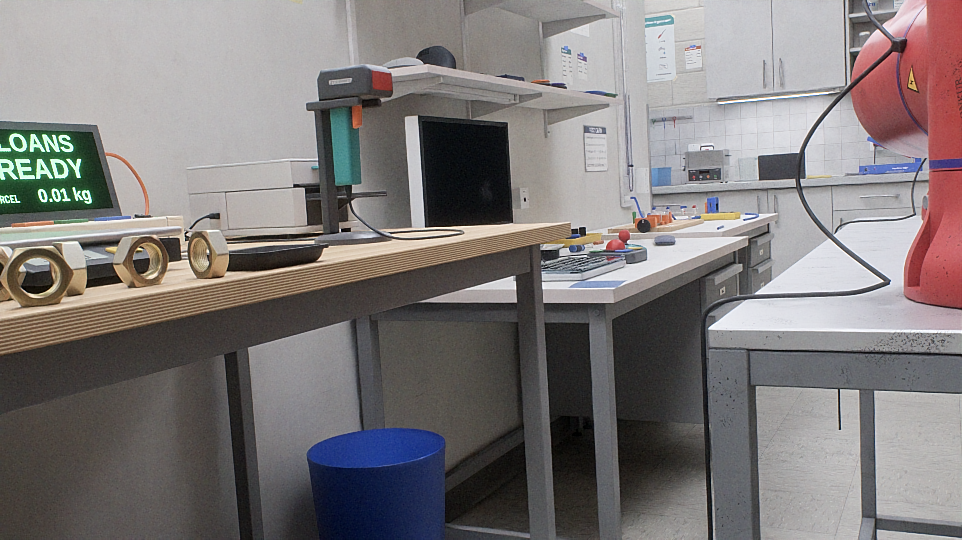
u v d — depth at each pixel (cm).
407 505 190.2
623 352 294.5
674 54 609.0
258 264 90.3
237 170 158.6
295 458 208.3
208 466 184.0
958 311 69.9
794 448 322.0
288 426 206.3
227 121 189.9
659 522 260.8
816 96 572.4
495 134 258.9
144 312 73.5
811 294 81.4
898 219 178.6
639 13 444.9
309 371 213.2
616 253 247.6
